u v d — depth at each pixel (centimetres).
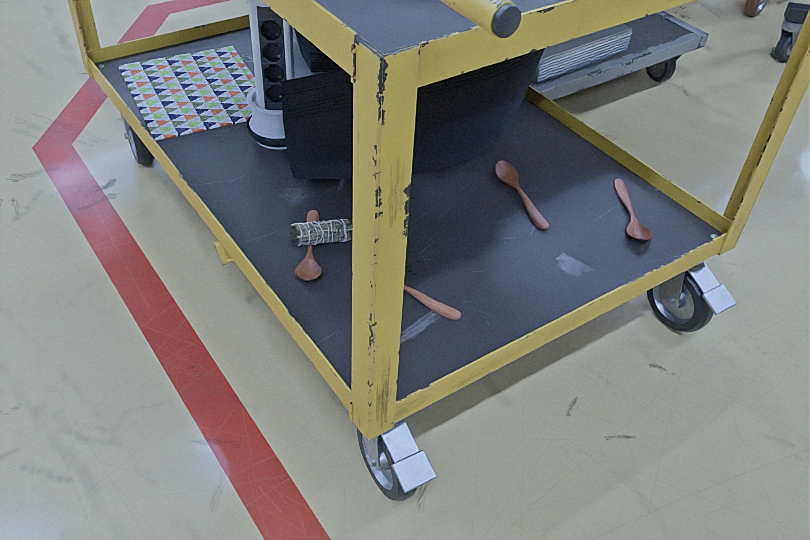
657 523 125.6
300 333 120.6
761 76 234.3
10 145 192.1
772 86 230.2
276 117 154.2
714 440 137.9
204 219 143.5
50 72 217.8
